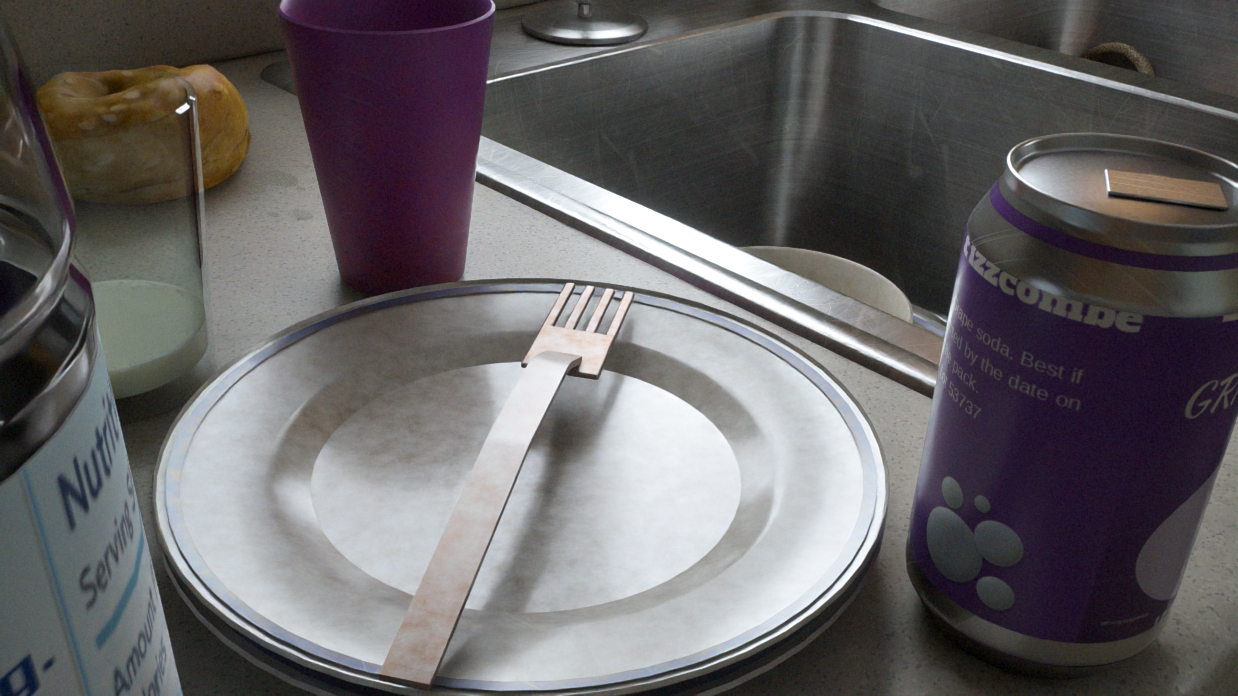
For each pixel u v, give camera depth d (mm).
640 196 824
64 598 142
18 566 133
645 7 859
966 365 273
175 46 694
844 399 366
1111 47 1120
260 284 469
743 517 327
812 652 304
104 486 150
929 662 302
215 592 280
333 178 436
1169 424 253
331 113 419
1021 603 281
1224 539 350
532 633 279
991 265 259
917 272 880
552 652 272
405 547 313
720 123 856
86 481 144
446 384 384
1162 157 280
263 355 376
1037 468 264
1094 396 251
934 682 296
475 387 383
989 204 267
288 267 483
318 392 367
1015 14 1084
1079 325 246
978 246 264
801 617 281
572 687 258
